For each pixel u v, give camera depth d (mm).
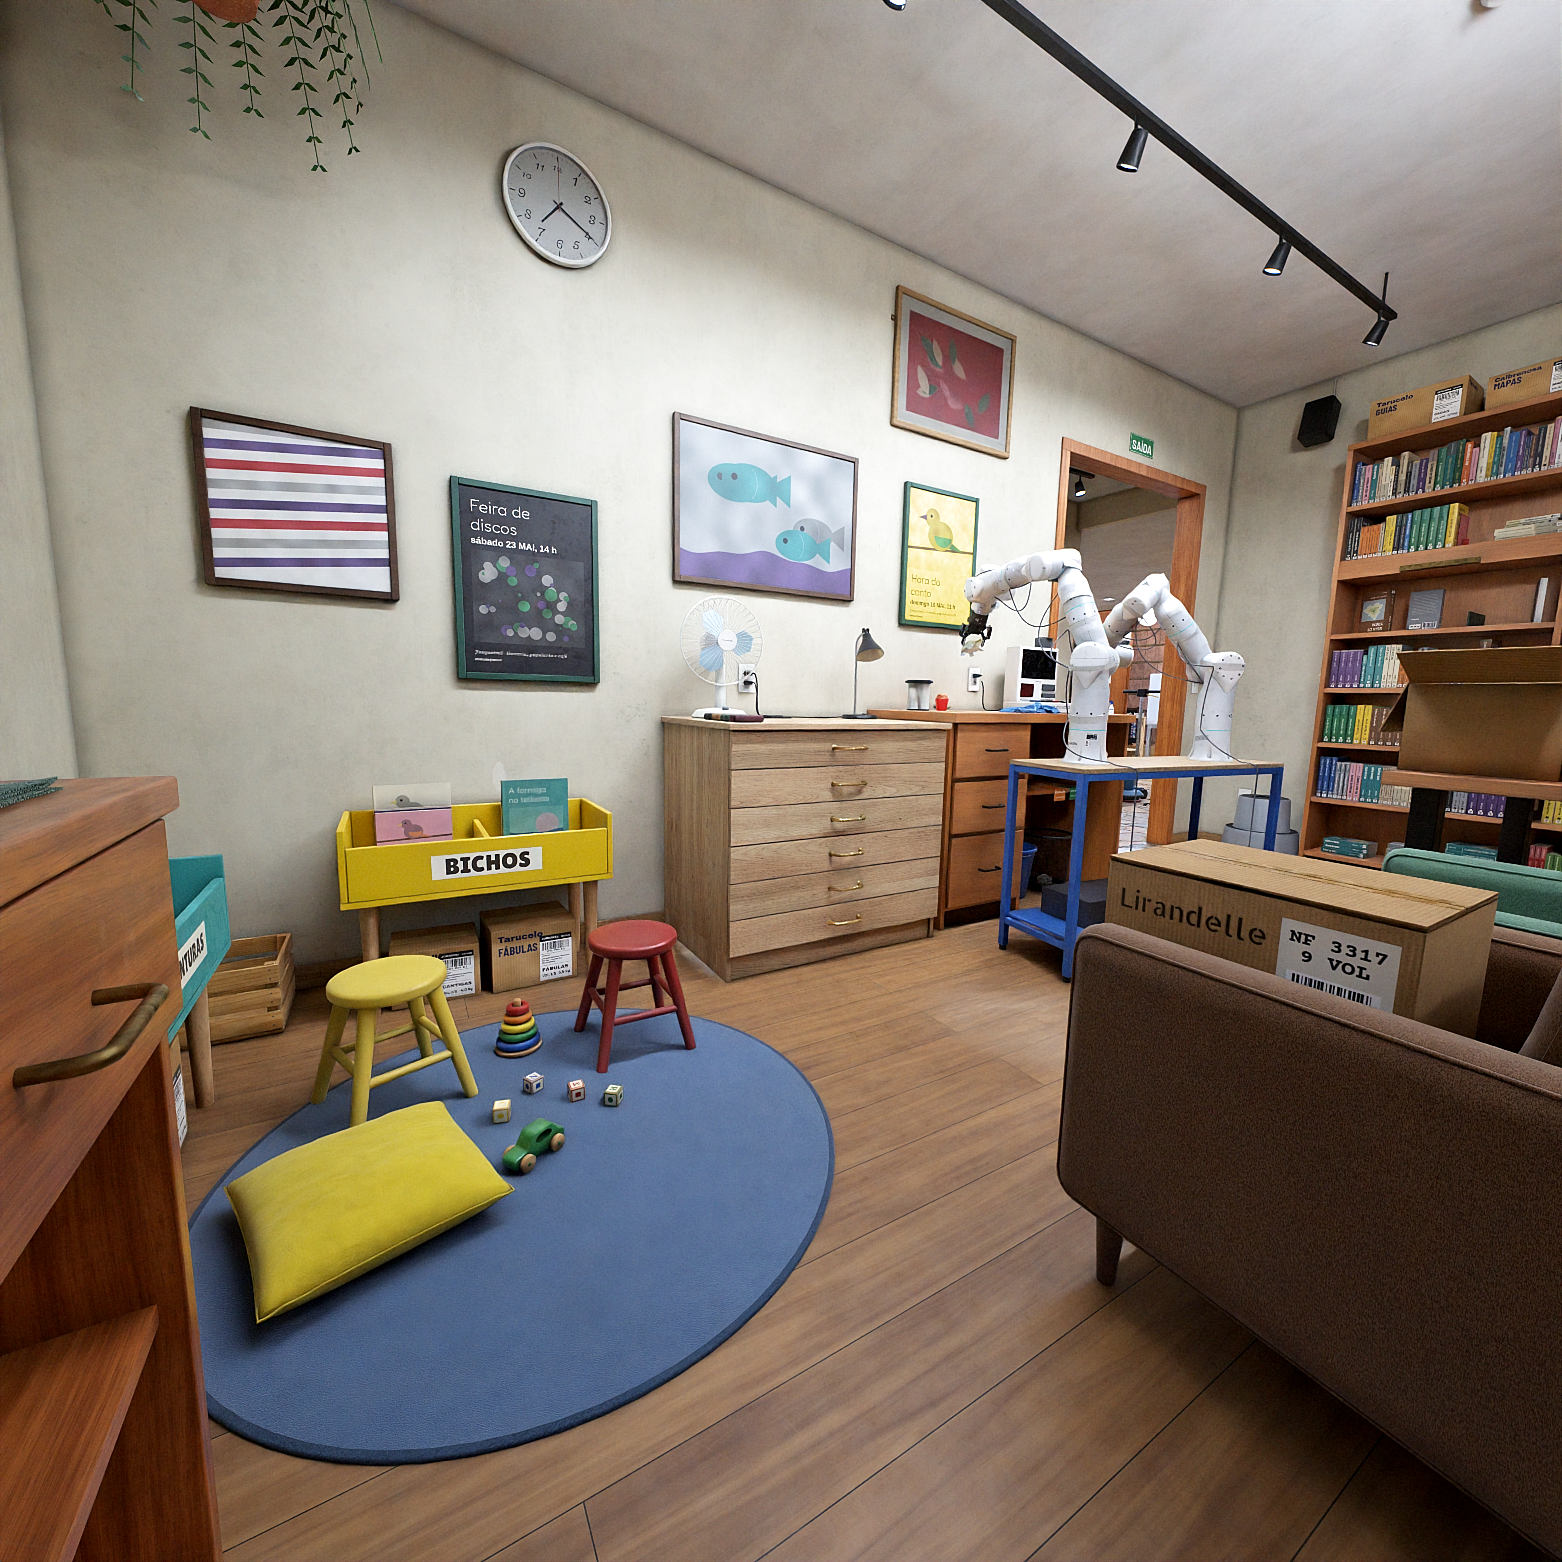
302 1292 971
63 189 1634
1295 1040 786
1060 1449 844
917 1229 1190
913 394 3001
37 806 423
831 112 2233
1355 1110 740
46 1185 347
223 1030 1743
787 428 2714
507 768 2322
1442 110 2174
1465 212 2613
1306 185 2497
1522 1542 760
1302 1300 793
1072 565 2409
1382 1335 729
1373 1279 735
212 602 1869
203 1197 1226
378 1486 788
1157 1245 948
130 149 1683
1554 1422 619
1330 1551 748
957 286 3069
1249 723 4408
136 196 1698
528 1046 1721
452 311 2076
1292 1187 798
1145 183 2505
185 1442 617
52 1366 536
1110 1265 1075
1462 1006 944
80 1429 492
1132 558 6501
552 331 2227
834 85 2135
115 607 1770
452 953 2014
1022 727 2829
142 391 1747
